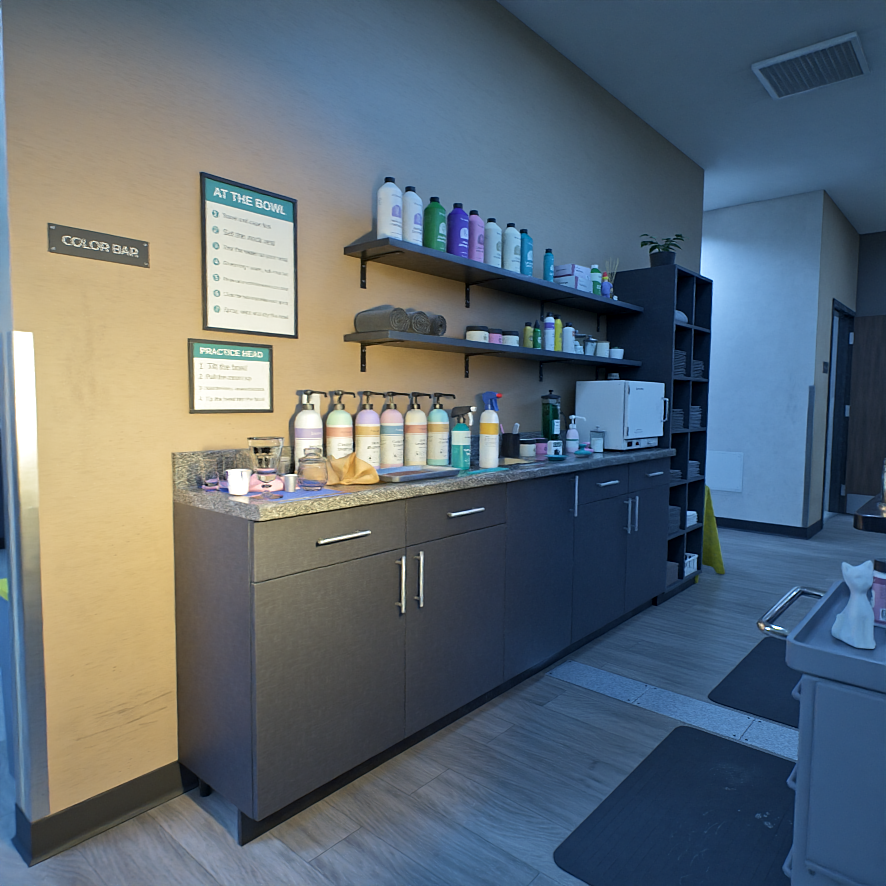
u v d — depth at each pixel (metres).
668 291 3.438
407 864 1.567
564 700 2.434
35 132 1.483
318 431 1.985
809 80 3.369
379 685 1.863
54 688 1.578
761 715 2.320
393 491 1.821
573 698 2.451
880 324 6.289
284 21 1.969
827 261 5.386
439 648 2.062
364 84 2.224
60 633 1.582
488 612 2.257
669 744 2.117
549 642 2.591
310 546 1.644
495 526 2.261
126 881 1.504
